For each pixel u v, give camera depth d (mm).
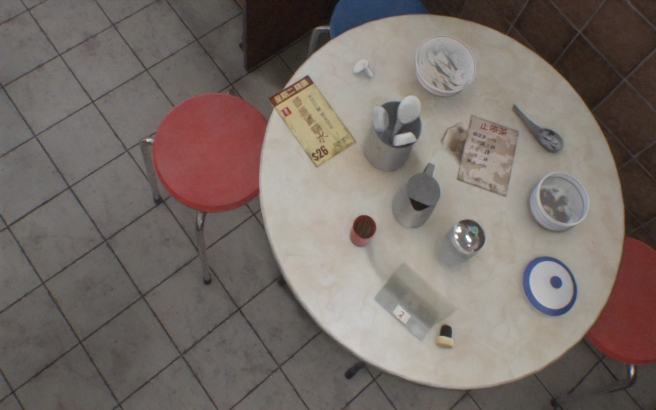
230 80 2063
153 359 1728
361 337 1083
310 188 1168
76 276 1779
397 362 1076
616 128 1585
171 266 1823
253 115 1527
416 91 1273
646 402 1864
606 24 1438
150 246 1836
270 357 1769
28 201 1837
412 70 1290
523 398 1821
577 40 1532
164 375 1717
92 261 1800
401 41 1311
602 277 1182
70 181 1874
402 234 1160
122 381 1698
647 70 1416
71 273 1781
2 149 1881
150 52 2060
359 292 1111
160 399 1695
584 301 1160
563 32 1555
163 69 2045
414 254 1149
